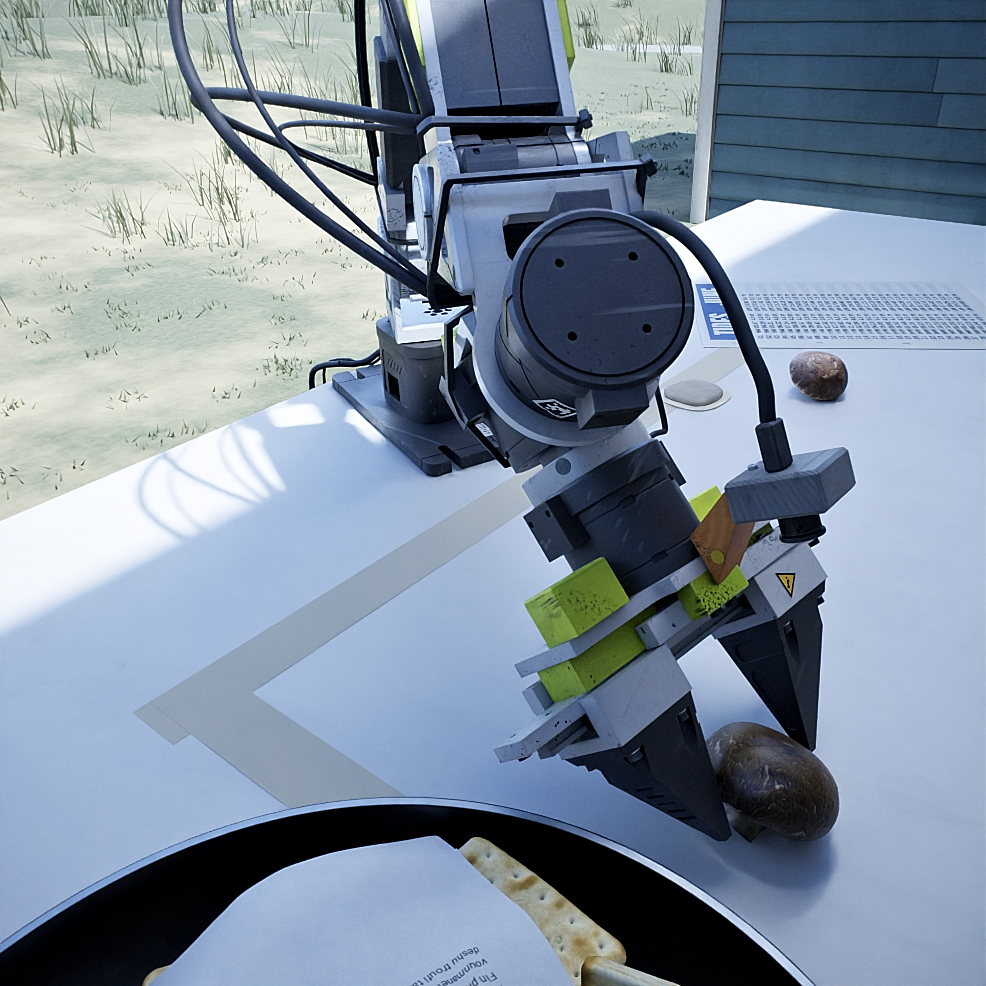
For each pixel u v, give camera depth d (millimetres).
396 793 404
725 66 4020
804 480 311
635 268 290
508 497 631
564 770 413
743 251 1162
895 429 703
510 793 402
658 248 293
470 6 398
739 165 4160
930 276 1042
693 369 823
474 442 685
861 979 323
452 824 338
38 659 495
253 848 334
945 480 631
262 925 278
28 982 299
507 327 290
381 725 442
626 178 349
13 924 354
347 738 435
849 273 1063
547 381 290
